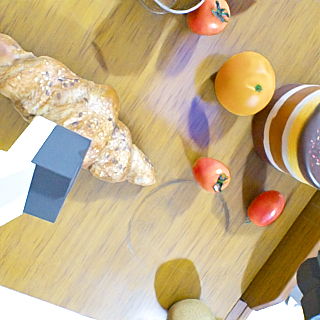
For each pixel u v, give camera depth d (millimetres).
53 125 83
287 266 357
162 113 297
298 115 270
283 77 321
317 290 96
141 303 348
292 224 378
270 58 312
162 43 280
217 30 249
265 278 372
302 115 266
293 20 307
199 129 312
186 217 334
